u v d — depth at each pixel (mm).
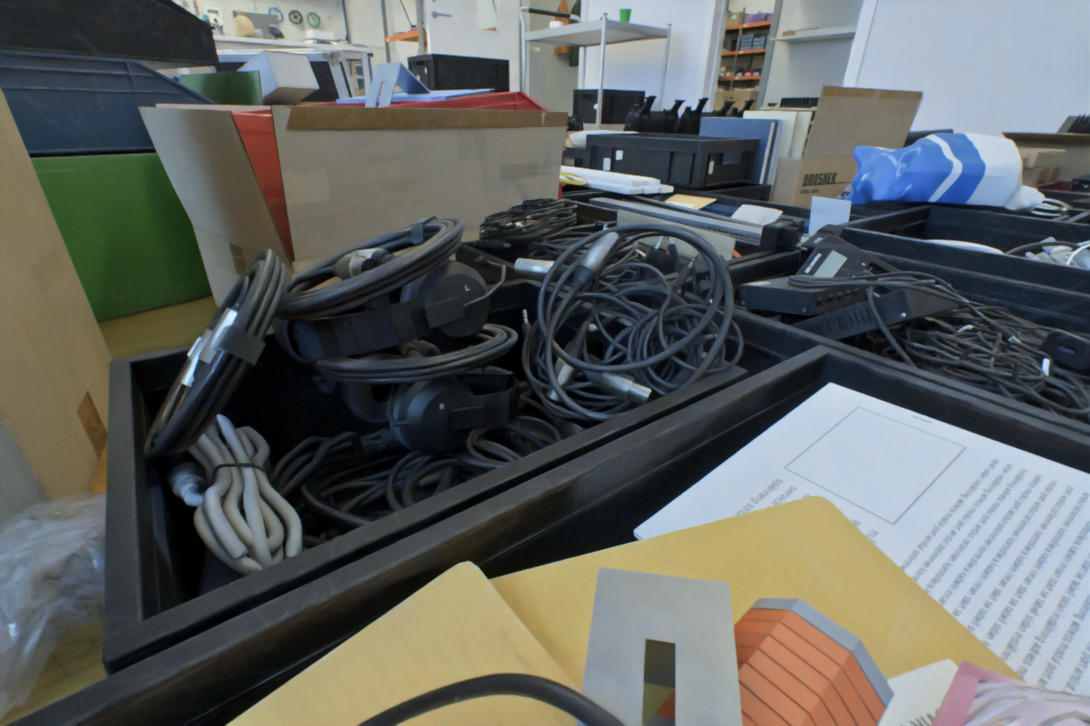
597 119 3205
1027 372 447
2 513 385
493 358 407
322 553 225
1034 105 2175
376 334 358
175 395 371
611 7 3797
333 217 645
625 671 136
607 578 159
